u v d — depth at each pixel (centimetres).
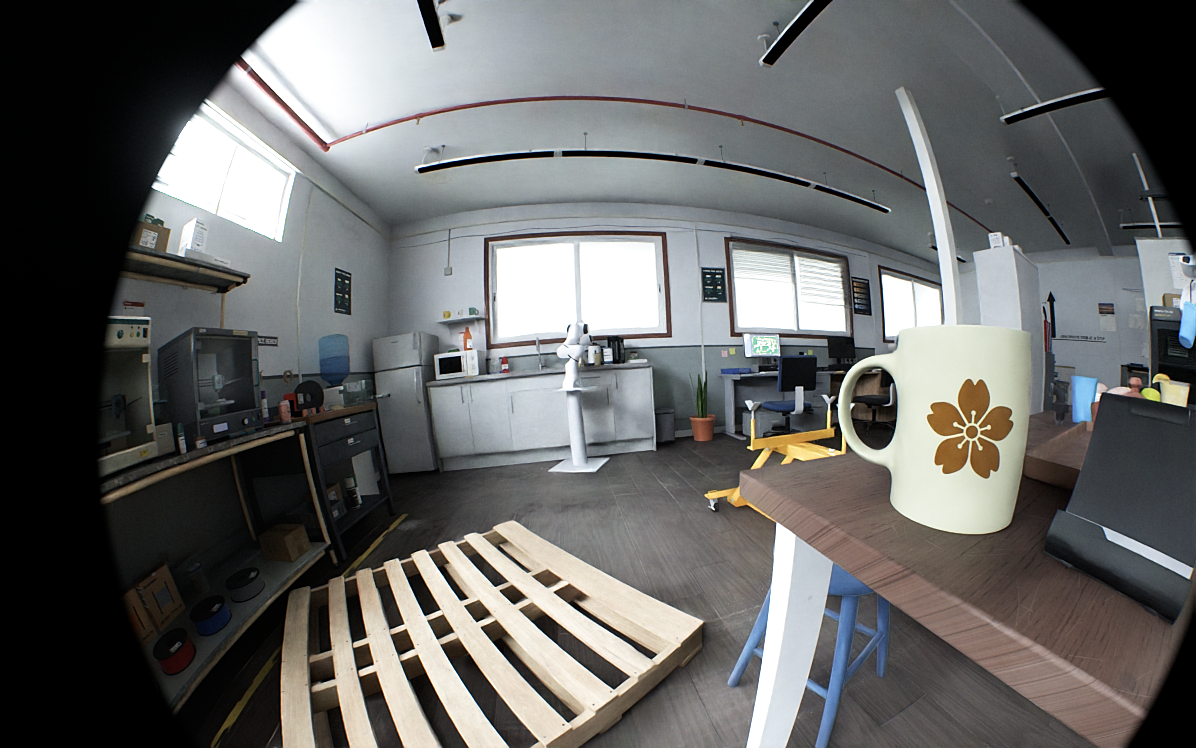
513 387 313.2
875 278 465.9
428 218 303.1
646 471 288.6
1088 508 9.4
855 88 142.3
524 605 103.5
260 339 123.5
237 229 79.2
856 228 409.4
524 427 322.1
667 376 408.4
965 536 15.2
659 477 270.8
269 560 92.6
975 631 9.4
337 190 174.8
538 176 275.3
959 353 14.6
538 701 63.5
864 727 56.7
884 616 66.9
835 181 288.0
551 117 189.0
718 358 420.7
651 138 233.0
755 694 75.1
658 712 72.1
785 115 191.7
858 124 184.0
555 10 87.3
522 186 288.8
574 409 301.1
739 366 429.5
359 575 105.7
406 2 46.0
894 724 54.4
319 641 74.6
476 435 311.1
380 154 166.4
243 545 98.9
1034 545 12.0
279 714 38.1
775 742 34.9
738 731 64.0
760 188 324.6
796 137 220.3
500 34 95.8
